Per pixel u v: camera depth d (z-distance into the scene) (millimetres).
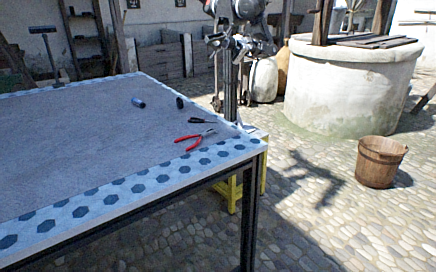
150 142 831
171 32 4712
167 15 5252
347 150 2293
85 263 1343
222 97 3641
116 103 1166
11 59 2720
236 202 1728
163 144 818
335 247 1398
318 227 1523
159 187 628
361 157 1812
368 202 1702
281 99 3517
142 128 926
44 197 603
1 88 2569
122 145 817
